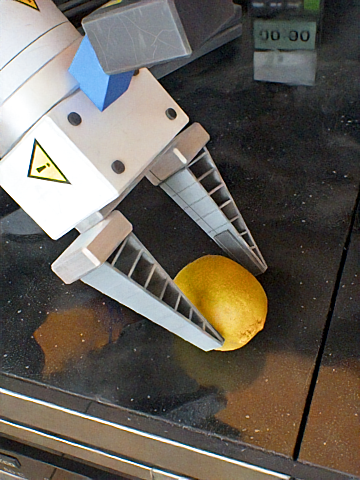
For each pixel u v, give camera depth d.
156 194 0.430
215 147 0.465
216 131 0.481
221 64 0.560
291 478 0.339
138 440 0.366
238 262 0.337
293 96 0.509
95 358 0.331
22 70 0.255
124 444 0.377
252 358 0.323
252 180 0.432
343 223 0.393
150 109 0.285
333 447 0.284
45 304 0.363
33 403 0.383
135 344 0.336
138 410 0.306
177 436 0.306
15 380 0.329
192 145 0.317
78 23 0.612
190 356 0.327
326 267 0.366
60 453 0.431
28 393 0.335
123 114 0.273
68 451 0.420
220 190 0.333
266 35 0.595
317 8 0.630
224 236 0.329
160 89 0.294
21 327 0.351
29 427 0.420
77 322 0.351
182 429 0.299
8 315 0.359
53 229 0.292
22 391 0.336
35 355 0.336
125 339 0.339
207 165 0.331
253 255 0.331
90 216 0.274
